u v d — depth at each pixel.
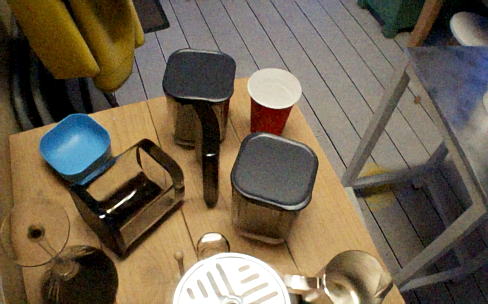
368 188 1.702
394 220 1.627
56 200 0.609
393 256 1.539
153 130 0.697
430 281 1.348
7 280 0.474
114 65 0.714
